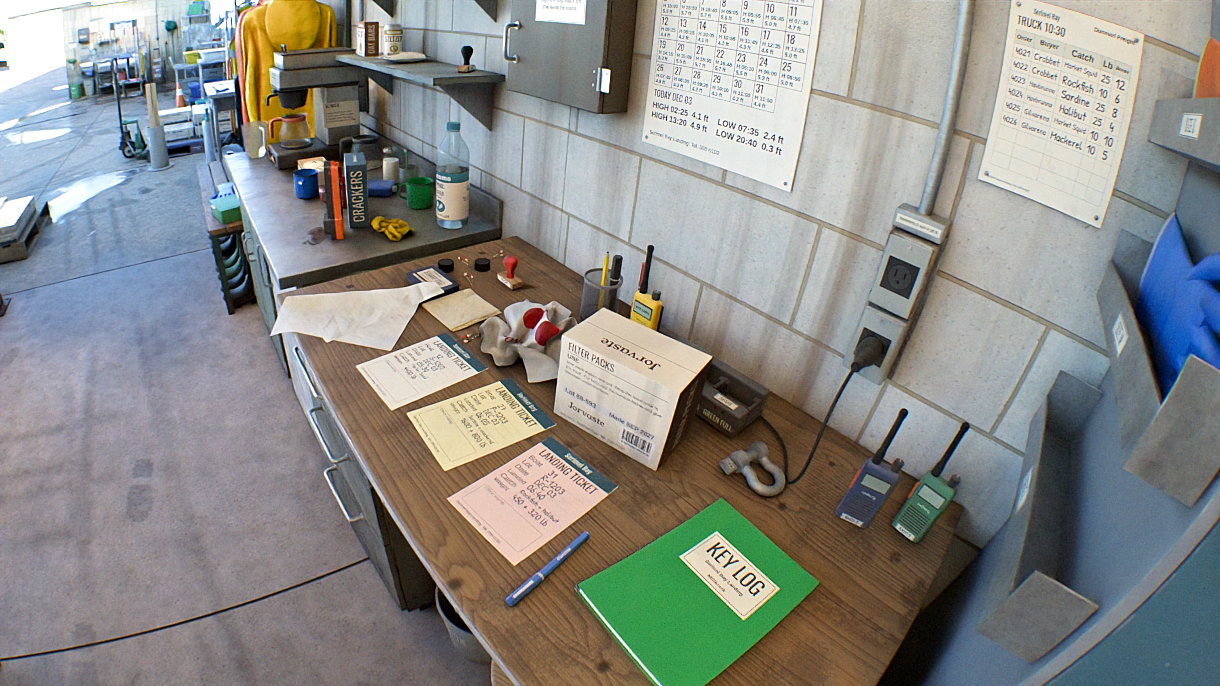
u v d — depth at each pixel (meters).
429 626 1.157
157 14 10.580
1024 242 0.497
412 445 0.741
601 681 0.417
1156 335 0.234
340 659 1.018
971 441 0.577
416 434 0.763
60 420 1.546
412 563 1.057
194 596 1.081
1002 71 0.479
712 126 0.899
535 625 0.484
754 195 0.861
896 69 0.611
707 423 0.812
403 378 0.884
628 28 0.981
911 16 0.571
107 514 1.239
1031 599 0.204
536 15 1.098
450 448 0.741
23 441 1.375
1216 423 0.103
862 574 0.509
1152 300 0.263
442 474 0.694
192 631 0.975
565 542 0.597
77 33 9.368
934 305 0.623
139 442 1.574
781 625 0.462
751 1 0.773
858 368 0.616
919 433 0.654
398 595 1.079
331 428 1.085
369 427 0.766
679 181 0.992
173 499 1.384
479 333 1.032
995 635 0.223
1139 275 0.326
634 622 0.472
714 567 0.536
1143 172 0.336
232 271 2.724
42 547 1.016
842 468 0.696
